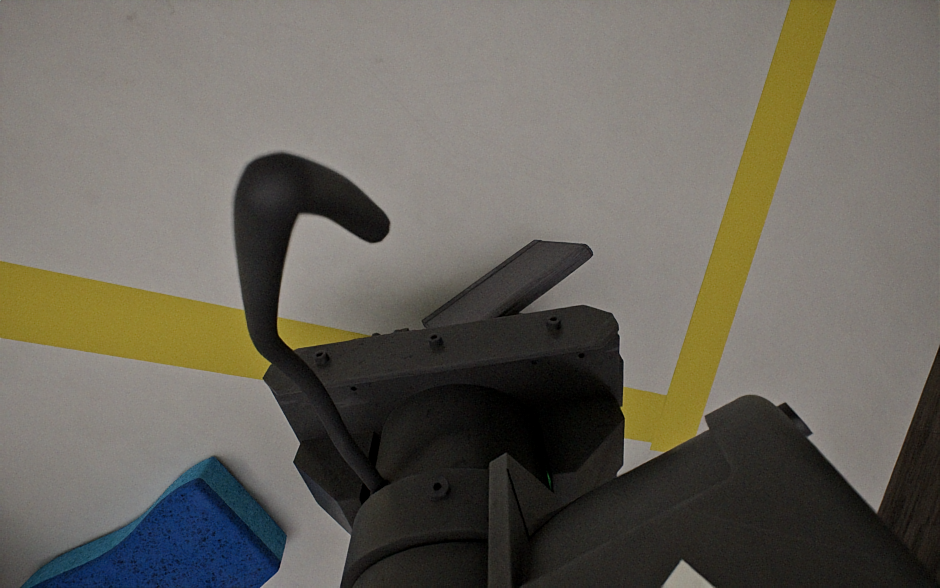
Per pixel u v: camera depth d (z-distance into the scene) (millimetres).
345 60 206
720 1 251
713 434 63
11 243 184
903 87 296
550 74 232
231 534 200
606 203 253
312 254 216
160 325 203
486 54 222
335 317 223
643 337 273
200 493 194
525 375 136
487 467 111
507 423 128
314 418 144
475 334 132
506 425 127
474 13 218
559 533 72
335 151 211
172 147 194
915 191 314
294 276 215
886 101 294
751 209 279
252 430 221
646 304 270
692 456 66
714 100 260
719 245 277
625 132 249
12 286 187
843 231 302
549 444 130
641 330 272
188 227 200
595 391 140
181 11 187
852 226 304
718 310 285
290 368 87
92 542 207
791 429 56
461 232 233
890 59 289
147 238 197
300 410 142
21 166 181
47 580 188
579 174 246
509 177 235
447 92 220
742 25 257
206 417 215
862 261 311
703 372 289
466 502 98
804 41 270
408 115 217
